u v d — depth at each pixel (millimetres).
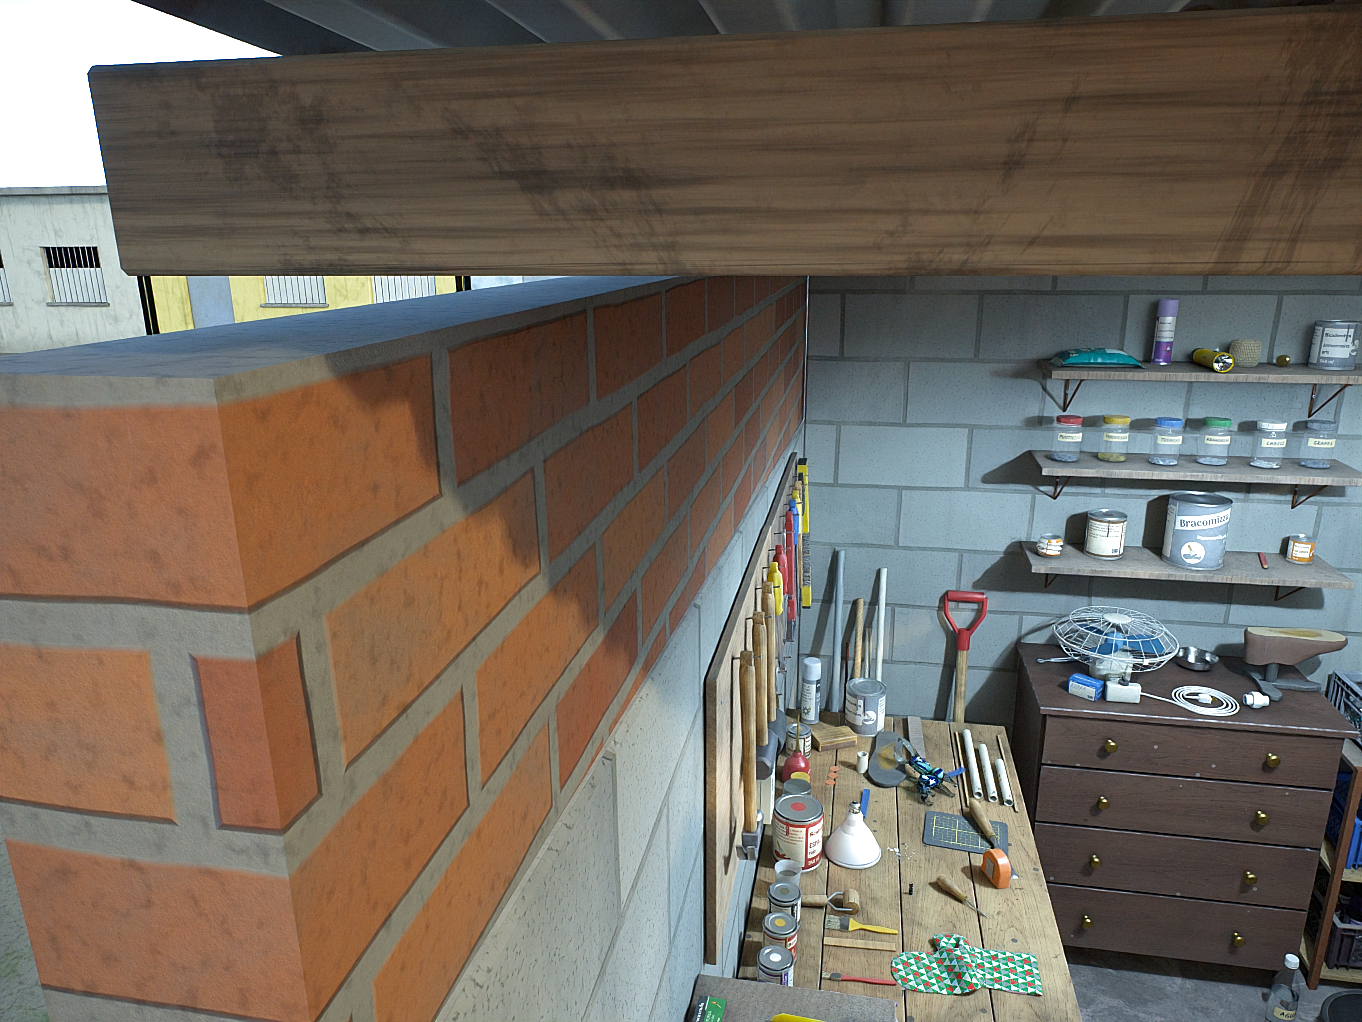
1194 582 2893
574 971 679
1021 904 1913
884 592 3050
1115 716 2590
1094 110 306
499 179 349
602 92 334
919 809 2231
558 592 635
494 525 518
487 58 338
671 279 947
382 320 489
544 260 355
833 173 326
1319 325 2551
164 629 320
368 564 387
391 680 410
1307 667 2901
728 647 1297
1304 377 2458
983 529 2968
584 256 351
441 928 474
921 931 1841
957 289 2781
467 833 501
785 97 322
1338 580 2593
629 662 846
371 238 365
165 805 342
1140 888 2738
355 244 367
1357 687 2742
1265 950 2719
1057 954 1779
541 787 618
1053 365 2673
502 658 539
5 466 313
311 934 358
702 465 1183
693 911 1213
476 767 509
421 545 433
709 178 335
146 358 340
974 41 307
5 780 354
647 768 894
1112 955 2950
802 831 1984
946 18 491
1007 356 2808
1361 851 2711
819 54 317
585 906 700
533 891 585
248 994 362
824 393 2940
